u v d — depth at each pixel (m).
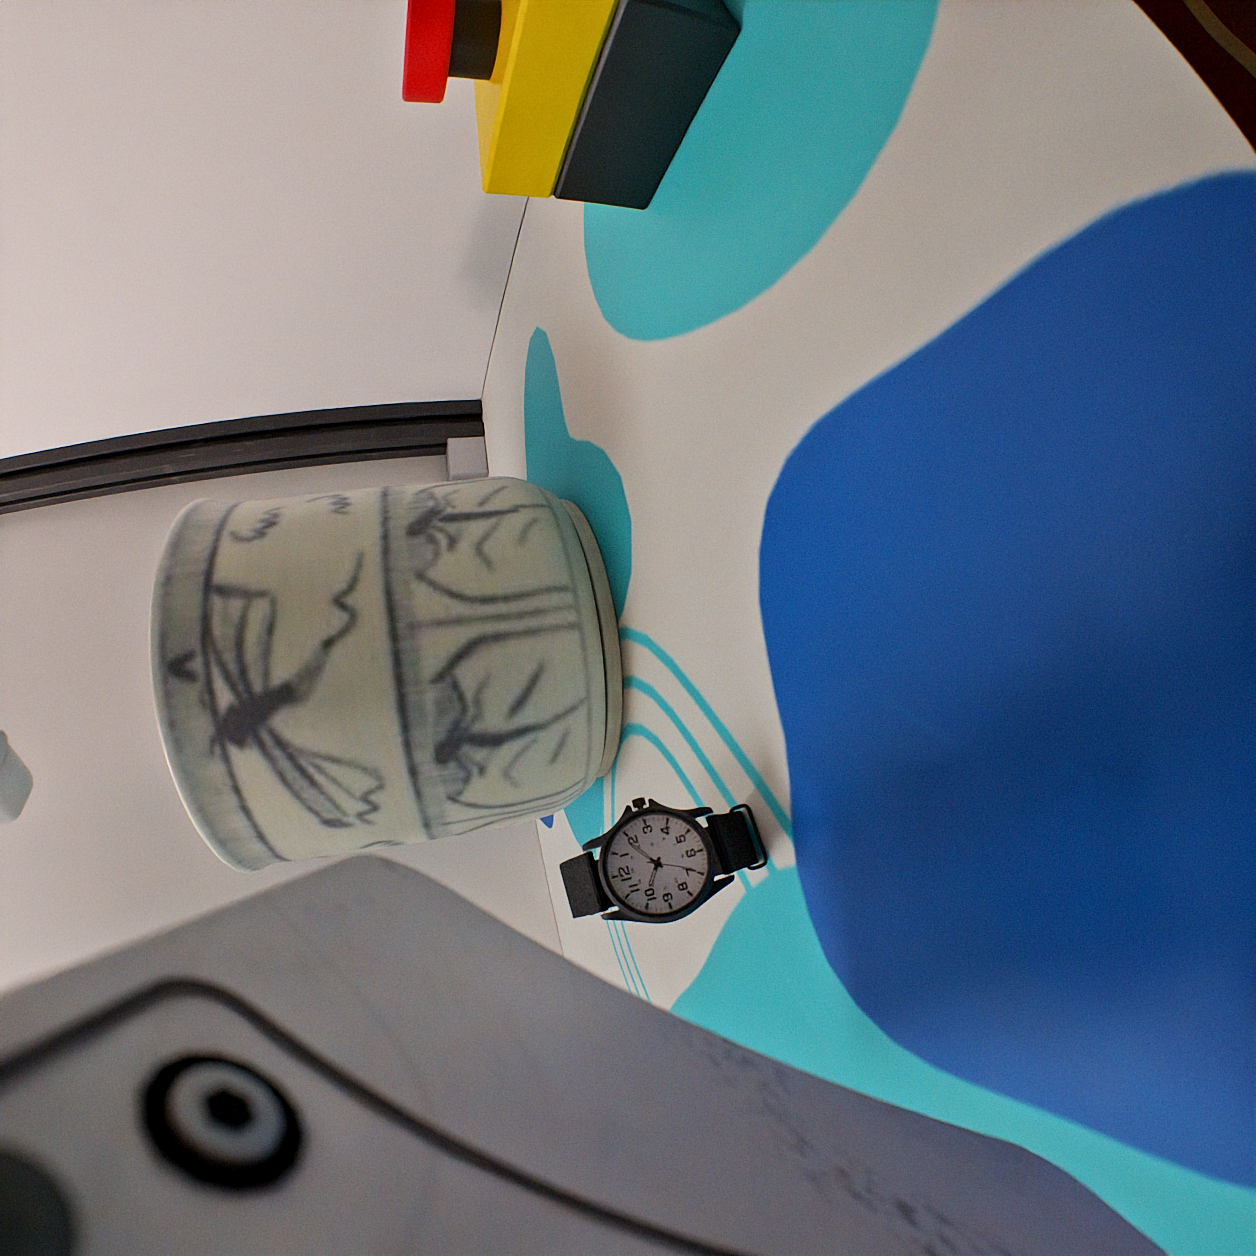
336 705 0.179
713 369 0.138
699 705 0.172
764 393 0.120
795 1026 0.135
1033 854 0.070
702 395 0.145
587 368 0.226
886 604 0.096
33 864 0.336
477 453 0.504
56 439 0.353
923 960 0.092
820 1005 0.124
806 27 0.077
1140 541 0.052
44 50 0.109
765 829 0.143
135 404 0.357
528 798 0.226
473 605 0.198
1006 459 0.069
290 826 0.187
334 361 0.398
